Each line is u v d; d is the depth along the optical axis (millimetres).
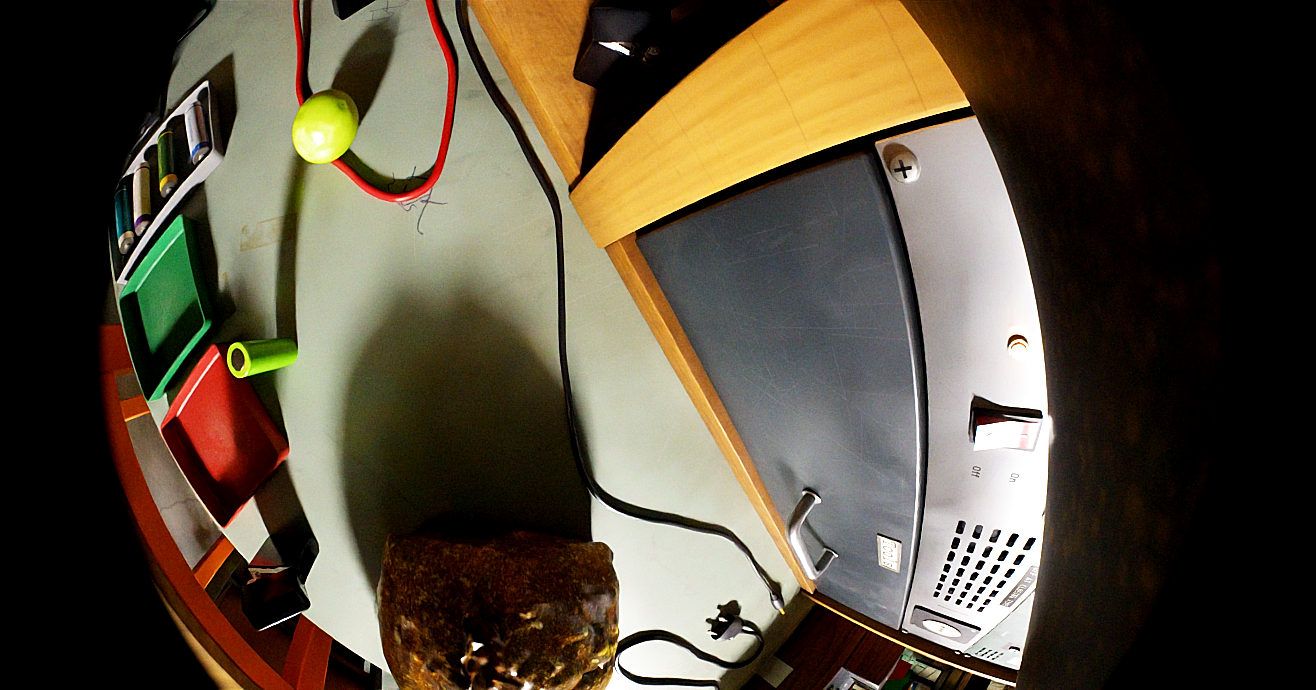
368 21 90
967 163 51
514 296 167
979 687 360
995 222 53
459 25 124
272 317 90
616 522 203
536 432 175
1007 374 67
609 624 133
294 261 97
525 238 169
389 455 129
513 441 167
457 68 133
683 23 133
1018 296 56
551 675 94
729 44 65
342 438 114
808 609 379
